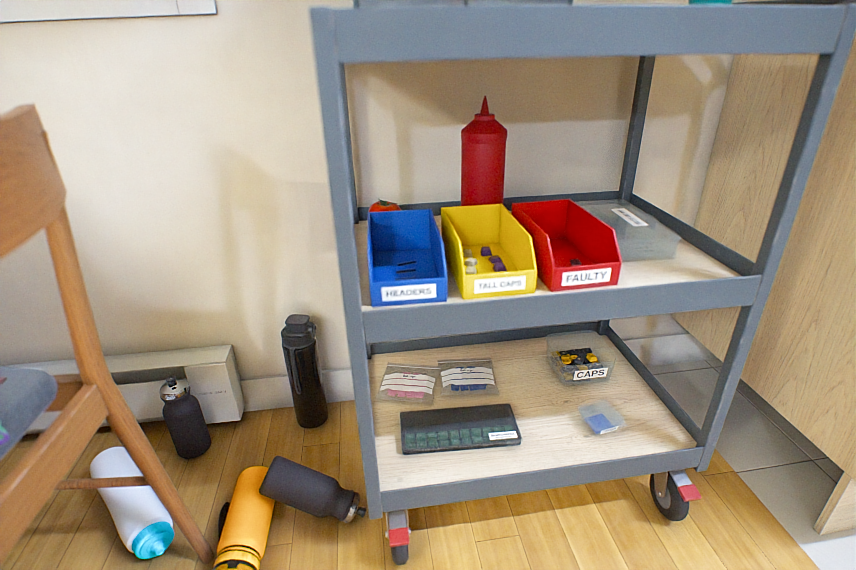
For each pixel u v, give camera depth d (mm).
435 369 1078
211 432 1132
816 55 792
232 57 846
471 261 766
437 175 998
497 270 744
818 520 863
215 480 1008
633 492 960
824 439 840
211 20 816
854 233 757
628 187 1011
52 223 538
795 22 514
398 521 794
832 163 783
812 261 837
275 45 848
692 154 1058
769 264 659
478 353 1128
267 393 1178
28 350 1044
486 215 823
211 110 881
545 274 708
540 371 1063
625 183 1006
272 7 820
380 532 895
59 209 501
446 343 1148
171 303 1043
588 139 1009
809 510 910
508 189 1035
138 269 998
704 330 1136
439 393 1006
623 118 999
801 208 850
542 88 948
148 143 890
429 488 768
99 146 880
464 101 938
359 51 468
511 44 485
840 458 812
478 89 932
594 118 990
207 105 876
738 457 1030
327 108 487
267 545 875
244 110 889
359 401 665
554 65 931
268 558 853
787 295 895
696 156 1062
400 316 613
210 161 921
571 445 871
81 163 889
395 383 1018
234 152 920
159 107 865
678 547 853
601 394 991
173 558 854
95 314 1029
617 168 1048
